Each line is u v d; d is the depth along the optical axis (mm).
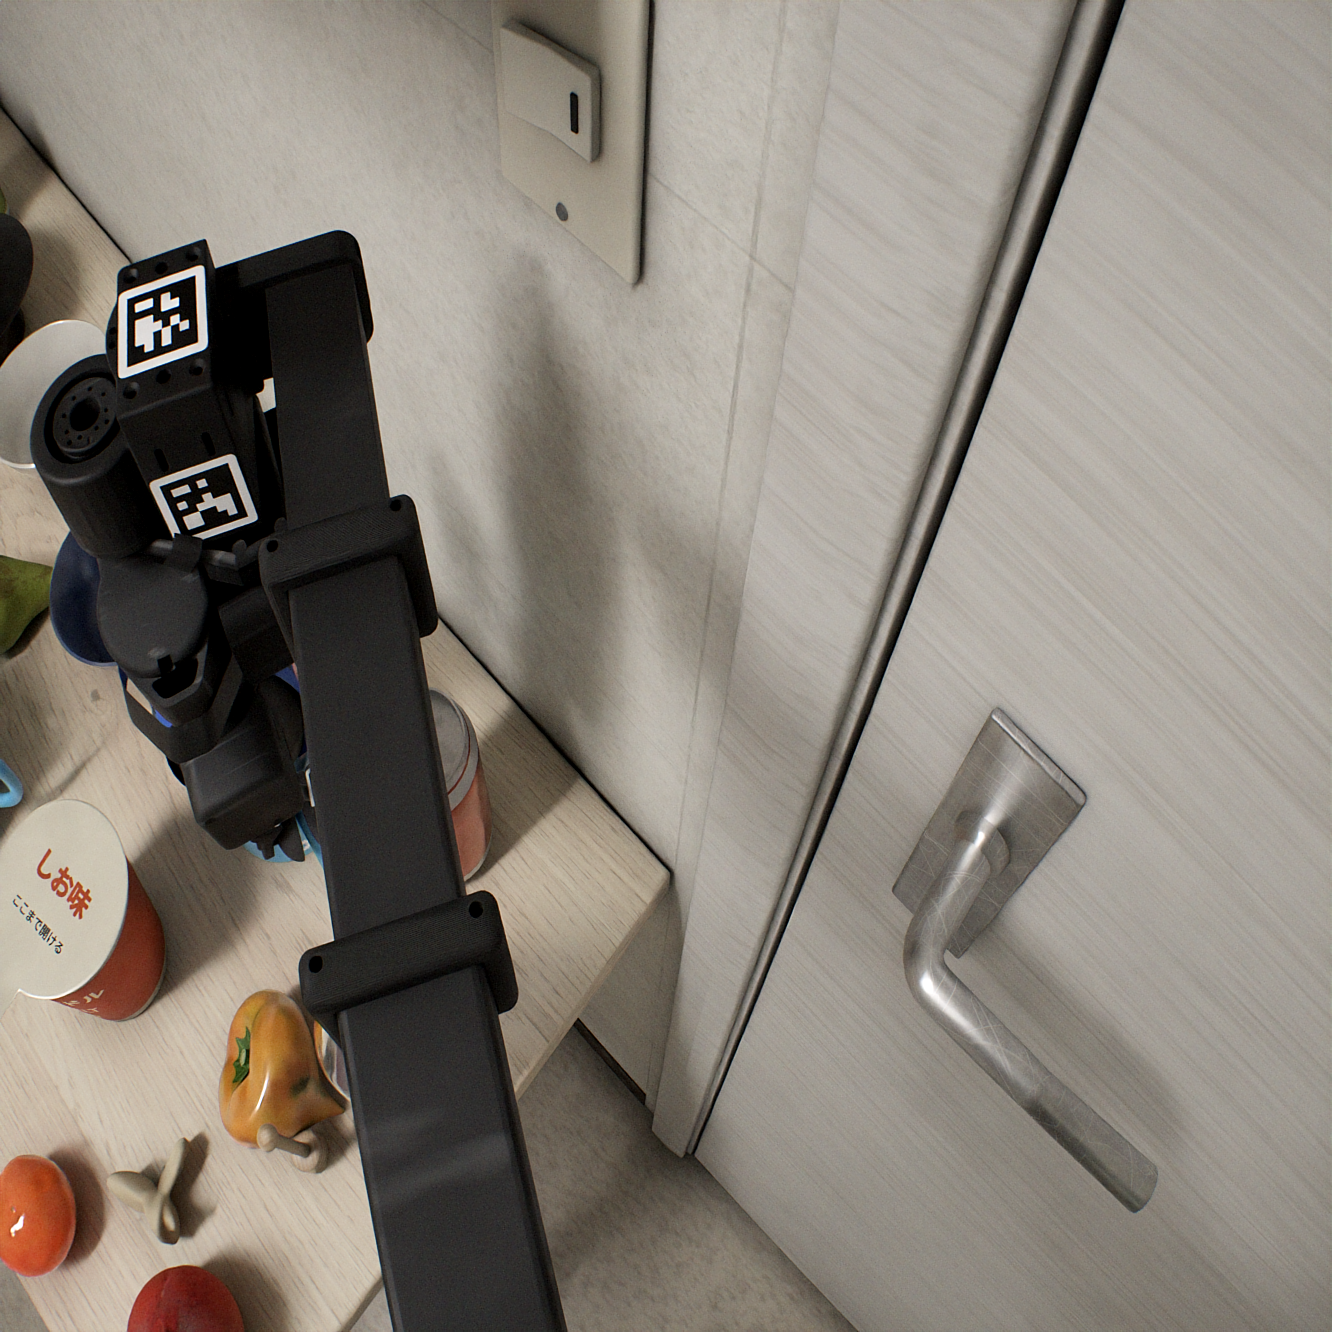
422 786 267
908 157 242
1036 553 310
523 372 473
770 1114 920
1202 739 300
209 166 614
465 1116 237
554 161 356
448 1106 237
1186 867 336
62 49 707
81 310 859
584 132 327
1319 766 270
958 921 393
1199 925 347
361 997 241
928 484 325
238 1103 580
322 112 468
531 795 726
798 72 268
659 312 375
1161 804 329
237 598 350
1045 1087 365
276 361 317
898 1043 609
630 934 701
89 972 552
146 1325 514
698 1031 862
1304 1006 327
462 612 734
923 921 390
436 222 452
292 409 310
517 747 738
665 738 595
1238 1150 405
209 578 362
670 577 484
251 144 548
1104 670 316
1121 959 394
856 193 260
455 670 756
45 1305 571
